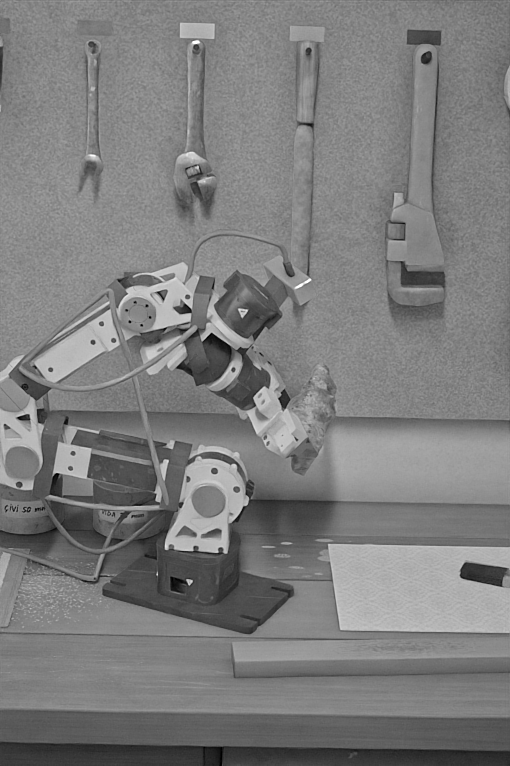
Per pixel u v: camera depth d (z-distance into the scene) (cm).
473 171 203.8
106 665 176.6
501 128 202.0
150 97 199.9
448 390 213.9
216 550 187.5
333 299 209.3
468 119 201.5
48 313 209.2
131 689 171.8
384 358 212.2
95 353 180.5
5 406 182.9
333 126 201.5
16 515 207.6
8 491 207.0
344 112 200.9
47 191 203.7
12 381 181.8
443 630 186.3
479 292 209.3
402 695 172.3
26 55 197.8
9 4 195.6
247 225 205.7
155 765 176.6
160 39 197.4
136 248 206.5
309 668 175.2
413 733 169.2
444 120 201.5
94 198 204.1
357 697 171.6
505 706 170.7
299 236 201.5
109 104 200.1
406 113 201.1
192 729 168.5
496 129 202.0
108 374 212.3
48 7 195.8
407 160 203.2
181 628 185.5
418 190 199.9
